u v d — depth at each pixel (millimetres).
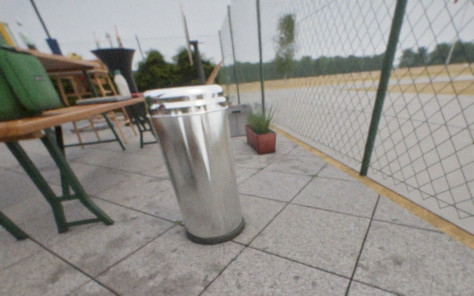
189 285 710
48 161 2234
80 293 715
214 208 795
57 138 985
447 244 782
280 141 2226
